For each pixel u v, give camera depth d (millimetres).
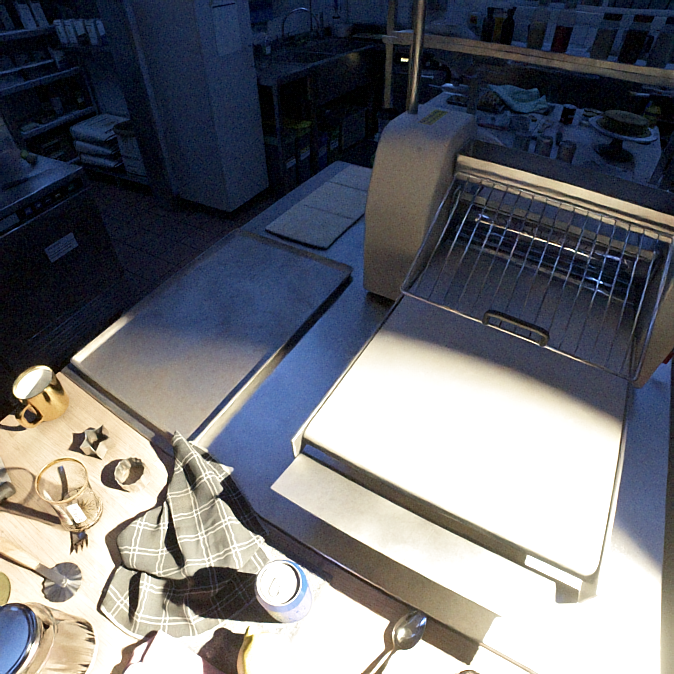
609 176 753
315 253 1117
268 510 665
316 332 943
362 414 634
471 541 535
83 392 832
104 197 3385
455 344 729
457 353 714
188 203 3128
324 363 881
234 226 2945
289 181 3217
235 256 1148
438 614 548
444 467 570
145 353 905
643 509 636
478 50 1346
